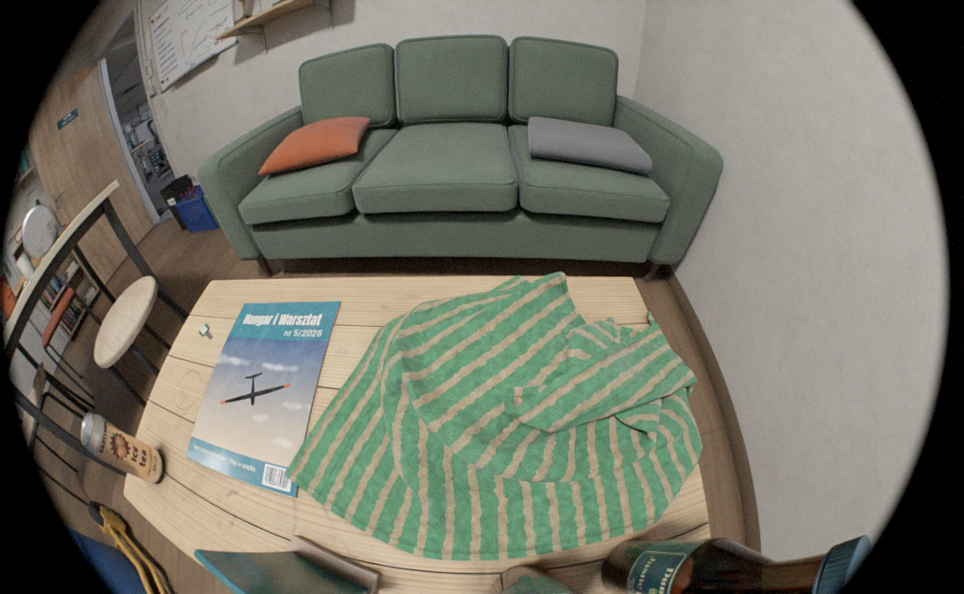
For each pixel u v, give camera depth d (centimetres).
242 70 96.4
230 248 126.2
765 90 37.6
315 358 34.4
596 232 83.2
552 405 25.5
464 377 28.2
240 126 122.6
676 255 84.9
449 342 30.7
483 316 31.8
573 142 73.4
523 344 30.3
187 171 137.1
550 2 84.6
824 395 27.6
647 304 96.5
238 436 25.4
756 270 55.7
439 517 21.5
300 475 23.5
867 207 16.4
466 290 43.4
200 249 128.7
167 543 26.4
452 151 82.3
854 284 22.3
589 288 43.5
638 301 41.5
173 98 92.0
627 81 109.1
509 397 26.8
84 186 66.9
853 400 18.5
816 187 30.7
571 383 26.6
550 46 85.0
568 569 17.9
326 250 91.5
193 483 19.4
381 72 92.7
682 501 20.8
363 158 87.8
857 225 20.2
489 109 102.7
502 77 96.5
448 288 43.7
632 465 24.4
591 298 42.1
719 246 72.1
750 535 33.1
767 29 25.5
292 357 34.3
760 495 37.3
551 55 86.9
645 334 34.7
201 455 22.2
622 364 28.7
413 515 22.1
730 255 66.9
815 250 33.9
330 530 20.2
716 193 70.7
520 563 18.9
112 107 70.1
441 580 17.6
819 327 32.5
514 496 23.4
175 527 13.7
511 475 22.4
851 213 21.4
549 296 34.8
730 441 56.7
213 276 110.3
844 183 21.8
